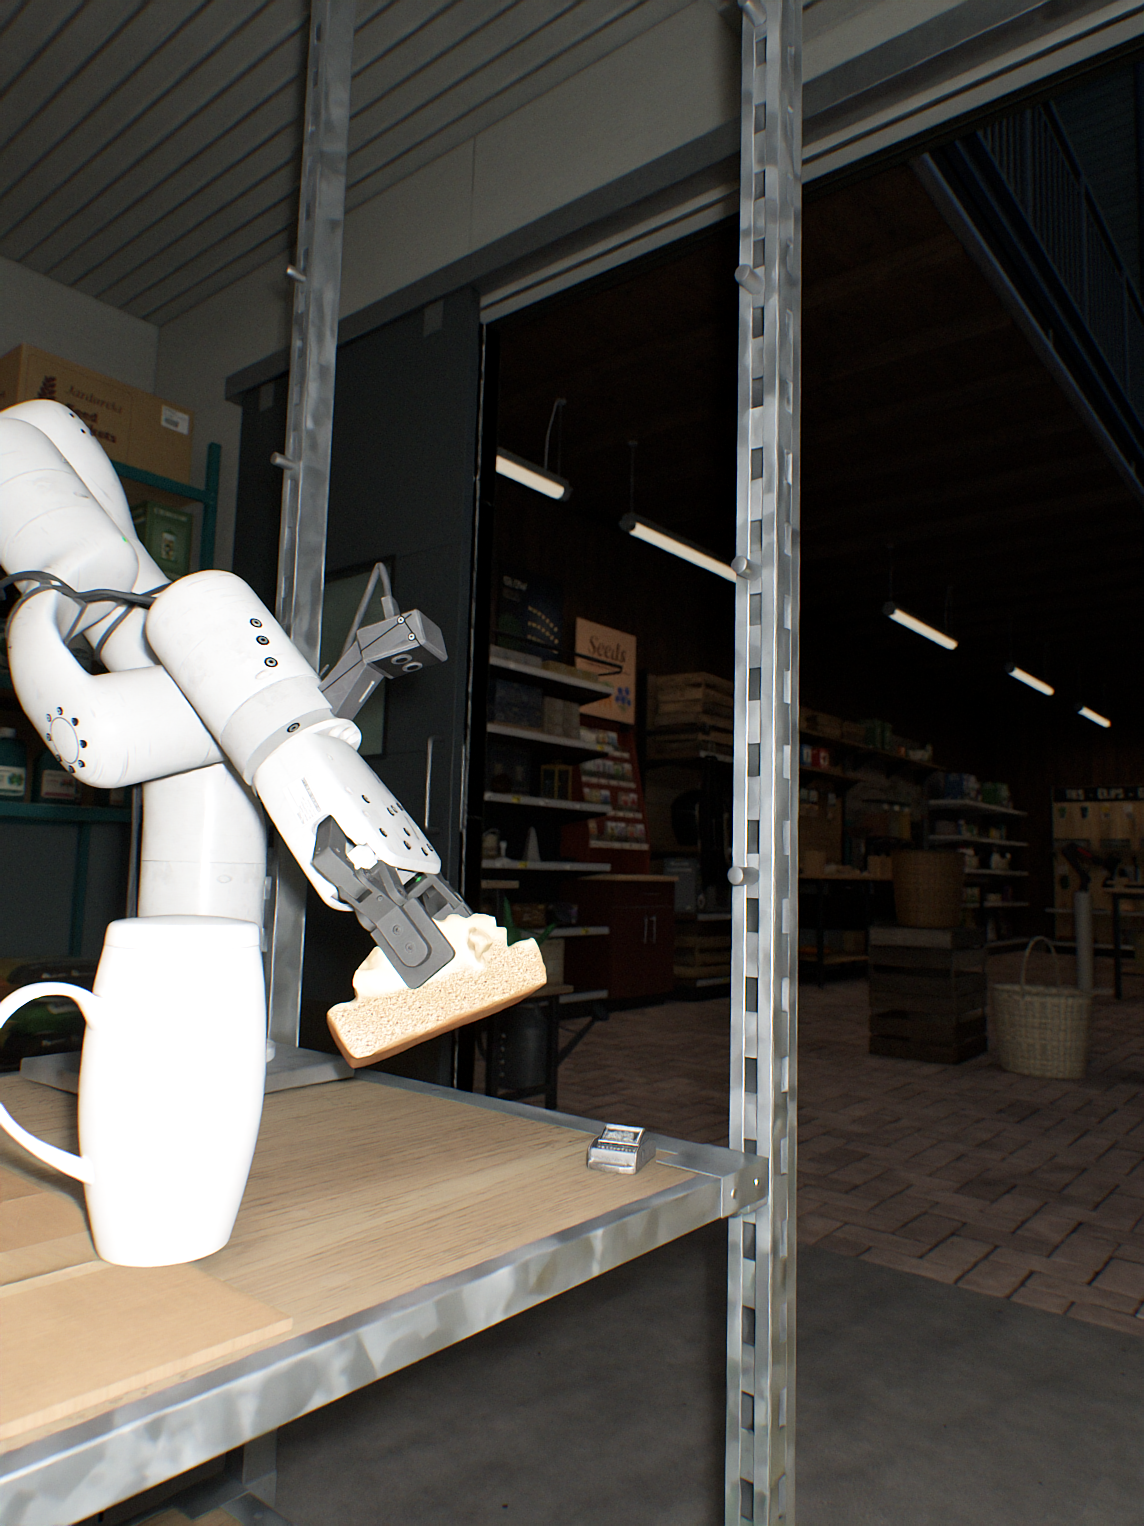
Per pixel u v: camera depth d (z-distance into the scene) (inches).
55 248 149.65
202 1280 16.13
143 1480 12.30
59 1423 12.25
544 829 240.09
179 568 139.27
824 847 357.66
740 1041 25.37
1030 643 383.81
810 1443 58.17
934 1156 119.31
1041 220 164.68
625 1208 20.53
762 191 28.76
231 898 30.85
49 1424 12.22
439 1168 23.00
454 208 125.10
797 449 27.35
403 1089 30.96
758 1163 24.01
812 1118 136.31
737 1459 24.34
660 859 277.43
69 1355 13.59
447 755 112.34
